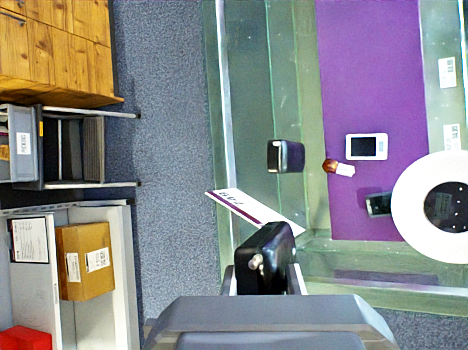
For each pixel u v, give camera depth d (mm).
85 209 2046
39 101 1923
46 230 1643
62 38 1700
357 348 142
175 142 1890
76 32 1773
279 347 144
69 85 1717
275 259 223
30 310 1727
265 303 169
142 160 2008
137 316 2032
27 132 1653
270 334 152
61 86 1680
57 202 2106
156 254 1979
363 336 151
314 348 143
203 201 1814
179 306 170
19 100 1873
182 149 1869
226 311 164
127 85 2046
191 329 156
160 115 1934
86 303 2067
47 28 1633
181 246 1892
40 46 1597
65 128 2184
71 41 1743
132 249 2030
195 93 1818
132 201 2013
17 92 1720
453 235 430
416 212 449
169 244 1931
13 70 1483
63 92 1777
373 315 165
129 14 2022
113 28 2073
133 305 2010
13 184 1801
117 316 1946
